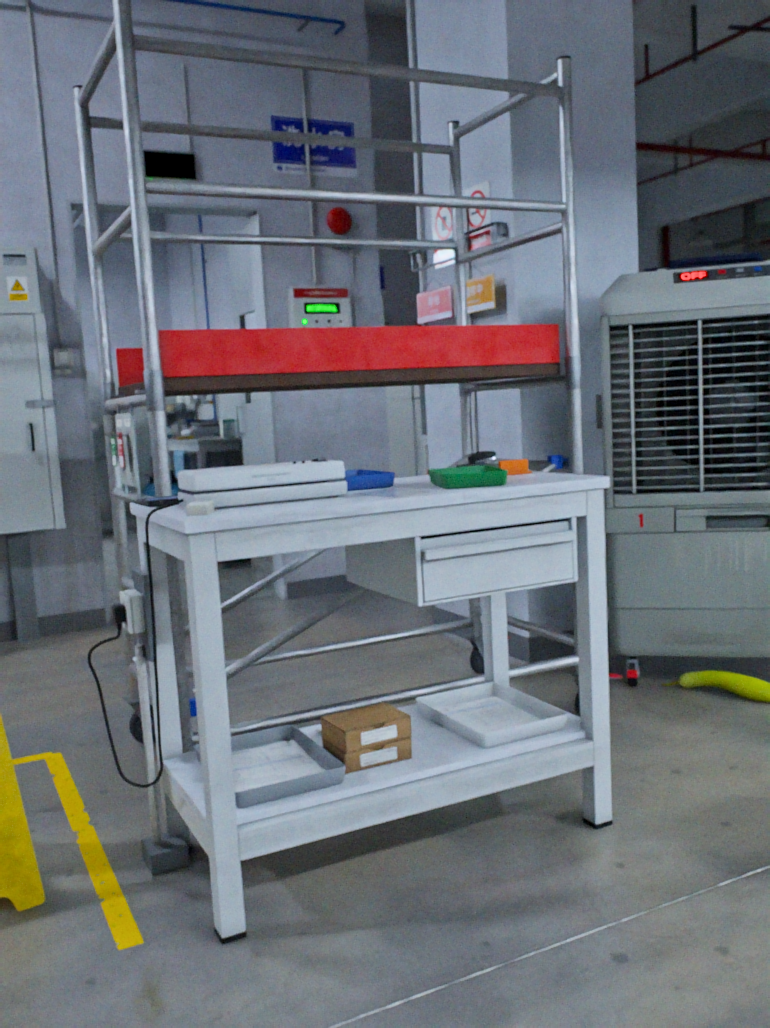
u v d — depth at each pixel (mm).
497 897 1981
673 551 3195
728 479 3233
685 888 1976
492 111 3082
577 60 3576
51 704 3524
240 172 4906
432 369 2693
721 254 17480
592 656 2212
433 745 2218
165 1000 1694
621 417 3246
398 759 2128
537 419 3638
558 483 2113
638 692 3281
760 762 2613
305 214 5082
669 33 8141
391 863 2154
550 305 3619
